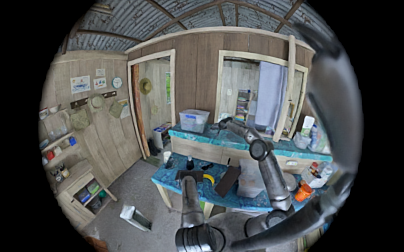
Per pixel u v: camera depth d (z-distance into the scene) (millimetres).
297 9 299
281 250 429
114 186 1340
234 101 3848
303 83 741
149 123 2405
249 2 610
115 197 1147
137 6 513
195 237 182
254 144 398
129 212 634
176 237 187
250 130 450
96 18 320
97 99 971
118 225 736
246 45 835
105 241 406
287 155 797
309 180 646
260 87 1018
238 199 720
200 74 1129
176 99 1354
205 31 863
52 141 336
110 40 813
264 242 104
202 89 1196
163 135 2709
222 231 299
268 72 909
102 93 1101
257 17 855
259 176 942
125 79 1480
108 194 1056
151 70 2060
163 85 2644
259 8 588
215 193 791
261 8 577
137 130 1874
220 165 1127
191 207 292
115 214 875
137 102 1703
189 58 1082
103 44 788
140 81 1844
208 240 170
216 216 392
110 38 780
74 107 687
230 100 3884
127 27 771
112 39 816
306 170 758
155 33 1102
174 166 1079
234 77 3487
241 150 998
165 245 690
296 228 60
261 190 775
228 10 969
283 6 391
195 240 173
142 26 913
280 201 241
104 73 1041
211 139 1000
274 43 712
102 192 1016
